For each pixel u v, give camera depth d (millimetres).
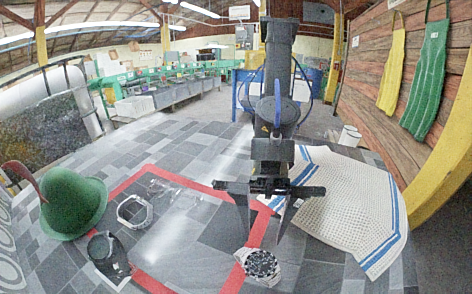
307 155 465
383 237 186
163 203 319
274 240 241
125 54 6086
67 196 213
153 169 421
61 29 2254
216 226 273
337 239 217
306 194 182
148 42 6998
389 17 567
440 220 471
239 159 461
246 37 2013
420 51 363
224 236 254
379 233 197
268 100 214
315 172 381
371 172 370
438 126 346
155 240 239
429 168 357
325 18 4407
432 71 318
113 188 348
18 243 112
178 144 540
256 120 218
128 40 5924
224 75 6221
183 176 399
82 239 206
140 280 164
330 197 313
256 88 3837
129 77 2303
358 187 328
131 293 138
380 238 188
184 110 2919
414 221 387
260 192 224
